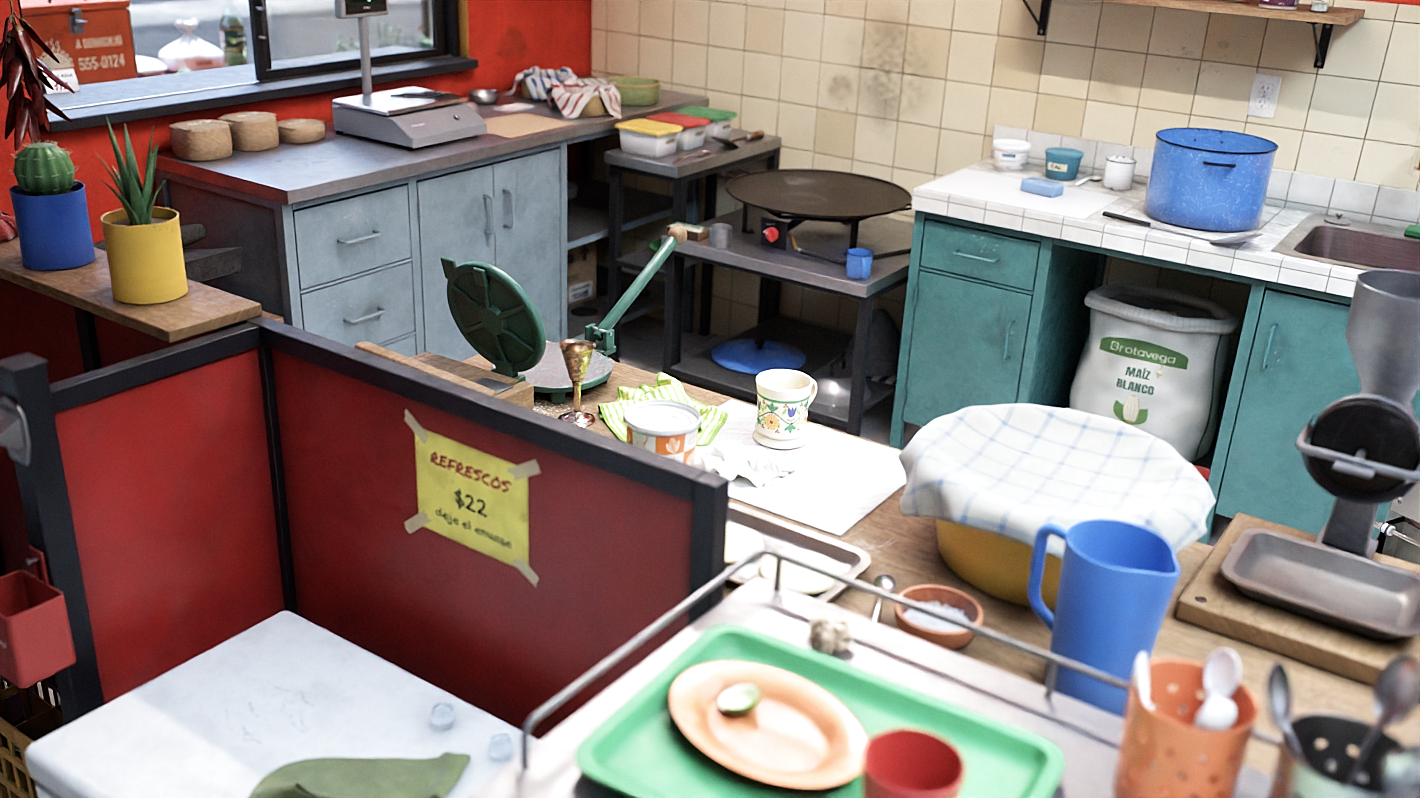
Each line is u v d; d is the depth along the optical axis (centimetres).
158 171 344.2
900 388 388.2
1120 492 165.4
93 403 163.9
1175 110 370.8
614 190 420.0
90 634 170.3
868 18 416.0
